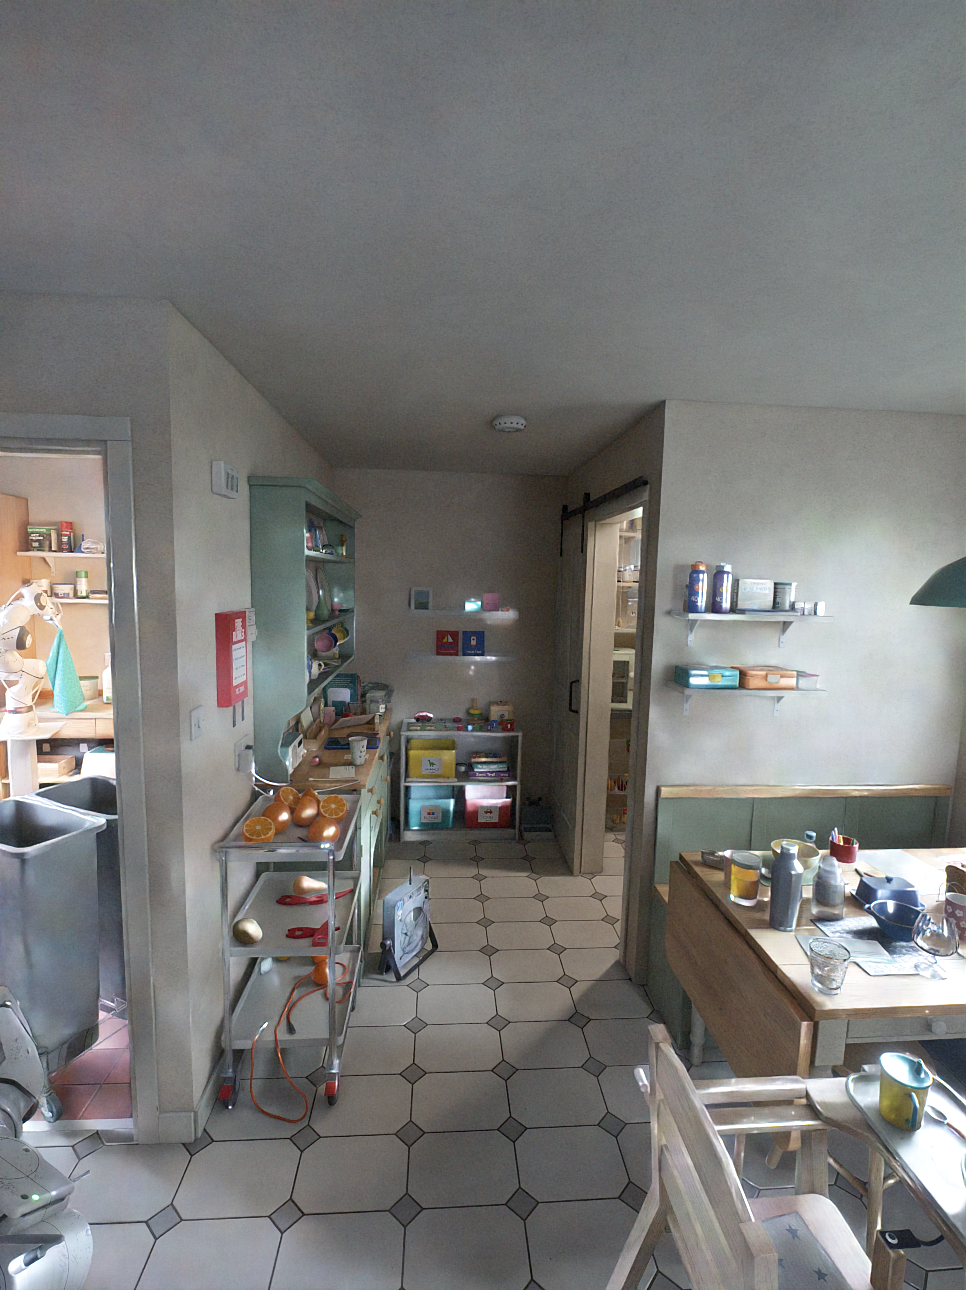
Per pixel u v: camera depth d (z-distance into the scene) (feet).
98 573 12.989
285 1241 5.097
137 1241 5.058
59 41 2.614
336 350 6.241
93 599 12.452
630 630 13.150
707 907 6.106
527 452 11.091
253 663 7.662
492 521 13.484
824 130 3.035
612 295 4.885
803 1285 3.163
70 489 12.759
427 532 13.406
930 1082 3.383
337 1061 6.474
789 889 5.440
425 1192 5.545
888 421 7.886
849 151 3.177
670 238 4.046
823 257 4.224
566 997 8.215
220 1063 6.579
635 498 8.648
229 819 6.916
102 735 11.754
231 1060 6.283
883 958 5.106
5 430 5.116
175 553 5.394
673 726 8.130
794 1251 3.325
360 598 13.458
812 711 8.254
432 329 5.652
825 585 8.069
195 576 5.847
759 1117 3.578
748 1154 5.987
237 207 3.812
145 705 5.501
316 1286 4.775
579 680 11.305
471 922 9.968
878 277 4.474
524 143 3.190
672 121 3.007
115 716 5.492
